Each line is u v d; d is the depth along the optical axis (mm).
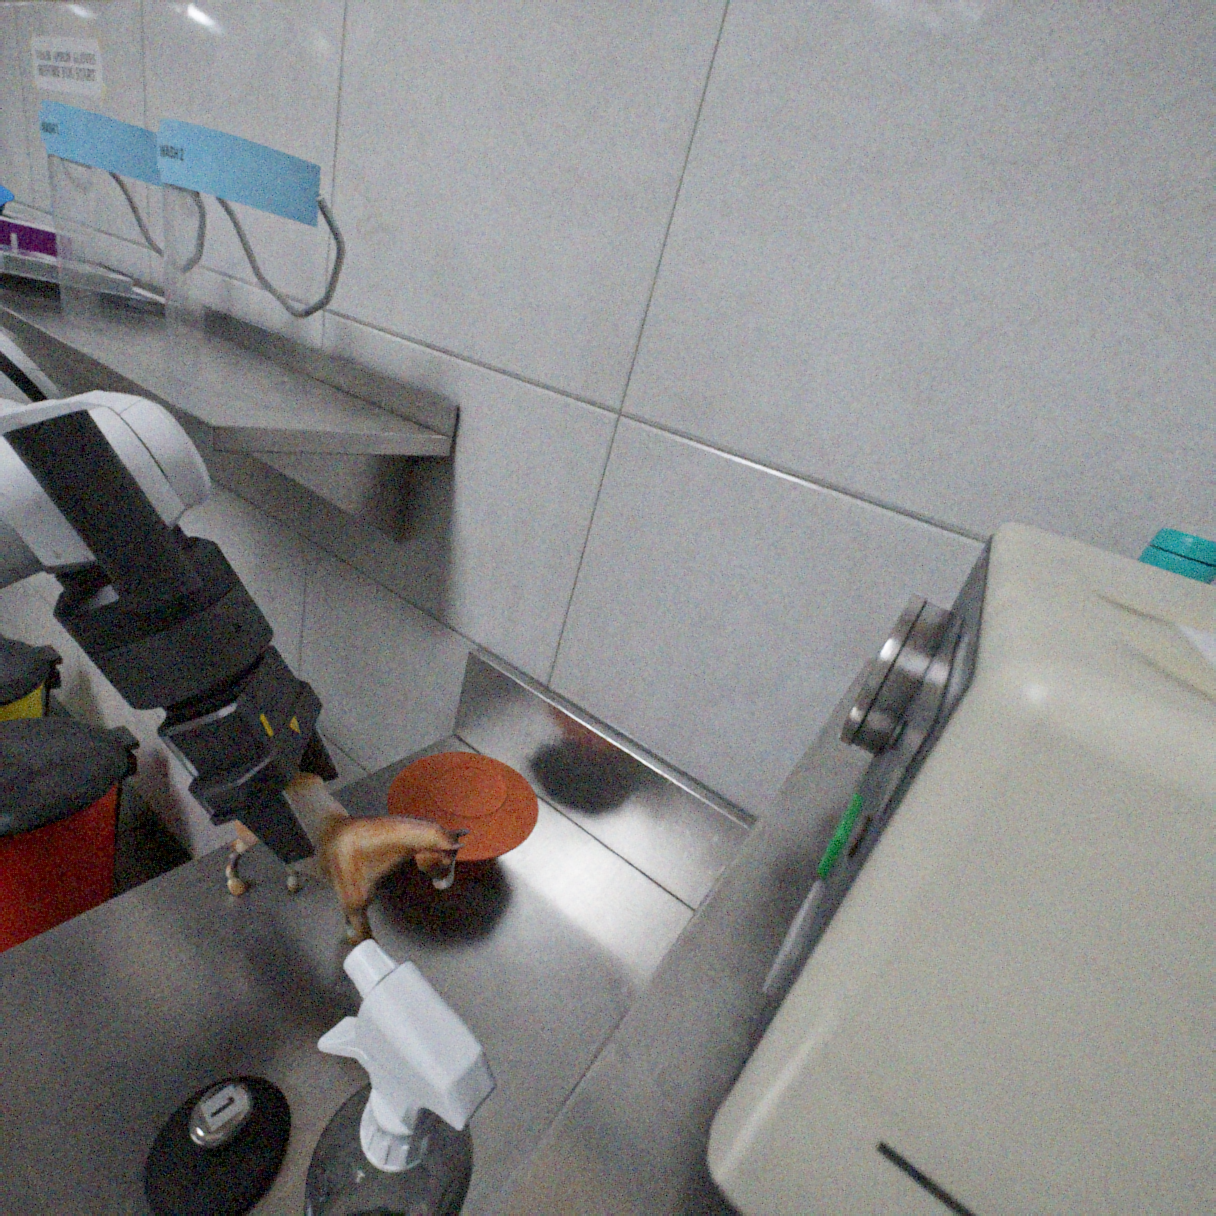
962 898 79
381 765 872
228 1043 397
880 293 420
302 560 874
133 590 302
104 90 901
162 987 415
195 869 498
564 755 650
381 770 656
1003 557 165
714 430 504
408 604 765
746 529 506
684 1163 128
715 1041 154
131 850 1433
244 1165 337
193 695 347
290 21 670
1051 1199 81
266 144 733
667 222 490
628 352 531
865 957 89
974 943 80
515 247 572
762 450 486
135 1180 329
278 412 547
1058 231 364
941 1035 84
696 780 584
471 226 595
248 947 454
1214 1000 67
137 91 858
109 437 315
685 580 547
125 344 636
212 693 368
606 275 528
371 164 649
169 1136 340
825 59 409
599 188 515
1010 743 73
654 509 549
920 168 394
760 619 516
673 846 596
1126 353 358
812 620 492
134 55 844
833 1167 99
